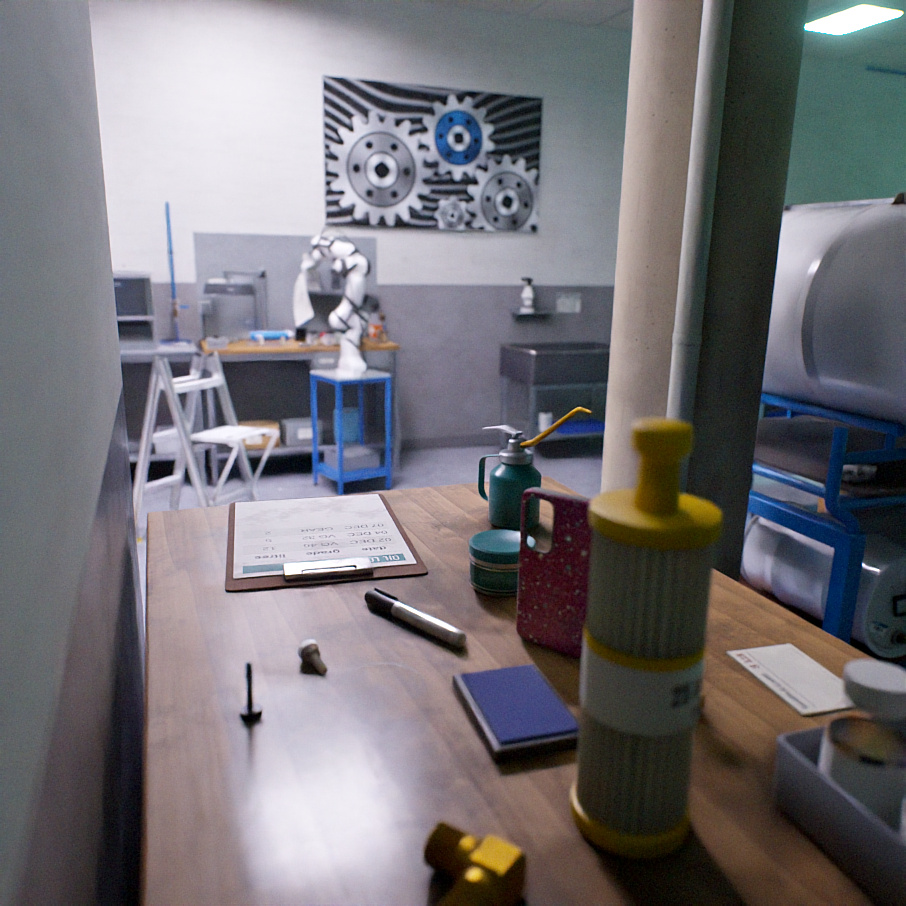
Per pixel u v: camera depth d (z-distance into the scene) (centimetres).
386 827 49.4
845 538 188.5
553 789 53.2
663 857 47.3
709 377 178.4
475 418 621.1
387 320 575.6
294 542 97.1
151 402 377.5
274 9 499.2
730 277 173.0
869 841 44.2
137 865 70.4
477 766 55.5
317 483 509.8
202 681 65.9
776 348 205.6
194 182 506.6
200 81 493.9
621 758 46.5
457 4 536.7
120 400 102.6
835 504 183.1
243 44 497.6
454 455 596.1
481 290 596.7
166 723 59.9
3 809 22.3
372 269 561.2
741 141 165.8
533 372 548.8
